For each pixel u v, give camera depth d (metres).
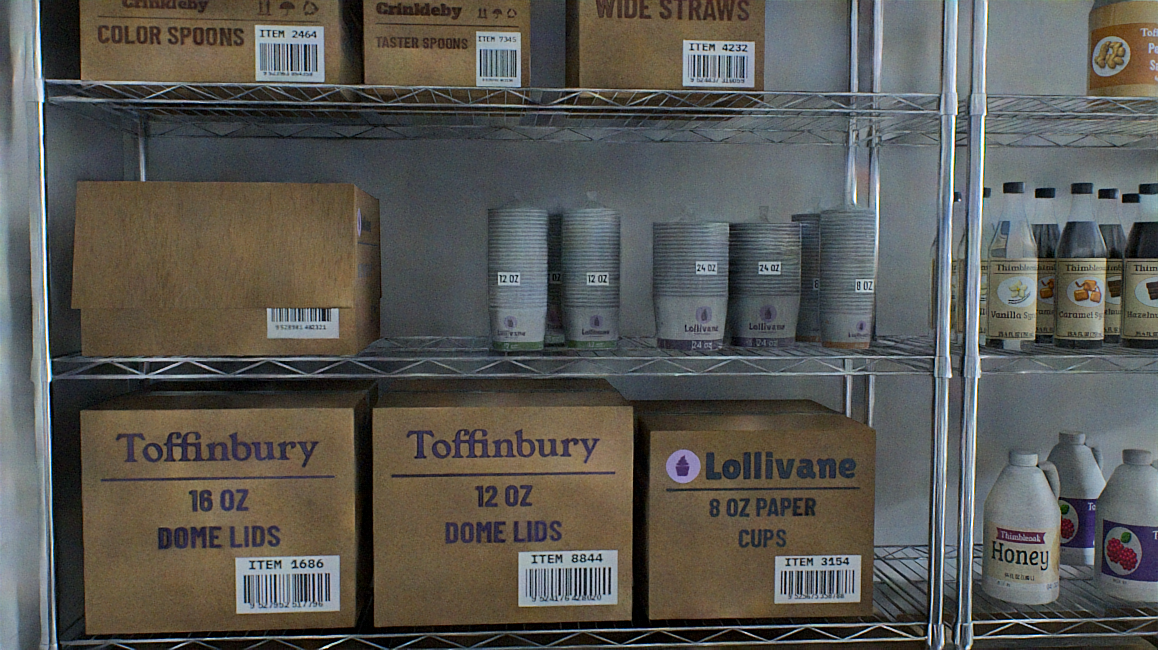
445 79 1.620
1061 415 2.107
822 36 2.026
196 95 1.619
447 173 1.989
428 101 1.671
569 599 1.609
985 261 1.755
